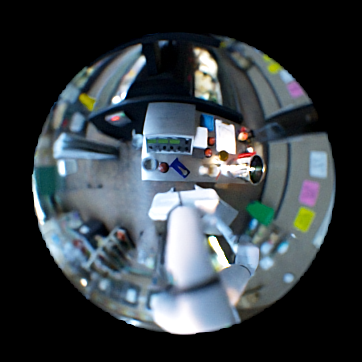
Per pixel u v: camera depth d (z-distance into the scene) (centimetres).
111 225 143.8
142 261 87.9
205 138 42.0
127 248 143.4
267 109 96.8
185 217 11.8
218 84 54.0
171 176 52.1
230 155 53.8
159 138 38.8
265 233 133.2
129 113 44.4
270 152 141.2
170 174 51.7
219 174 55.0
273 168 137.7
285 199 95.3
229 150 52.3
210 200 16.4
